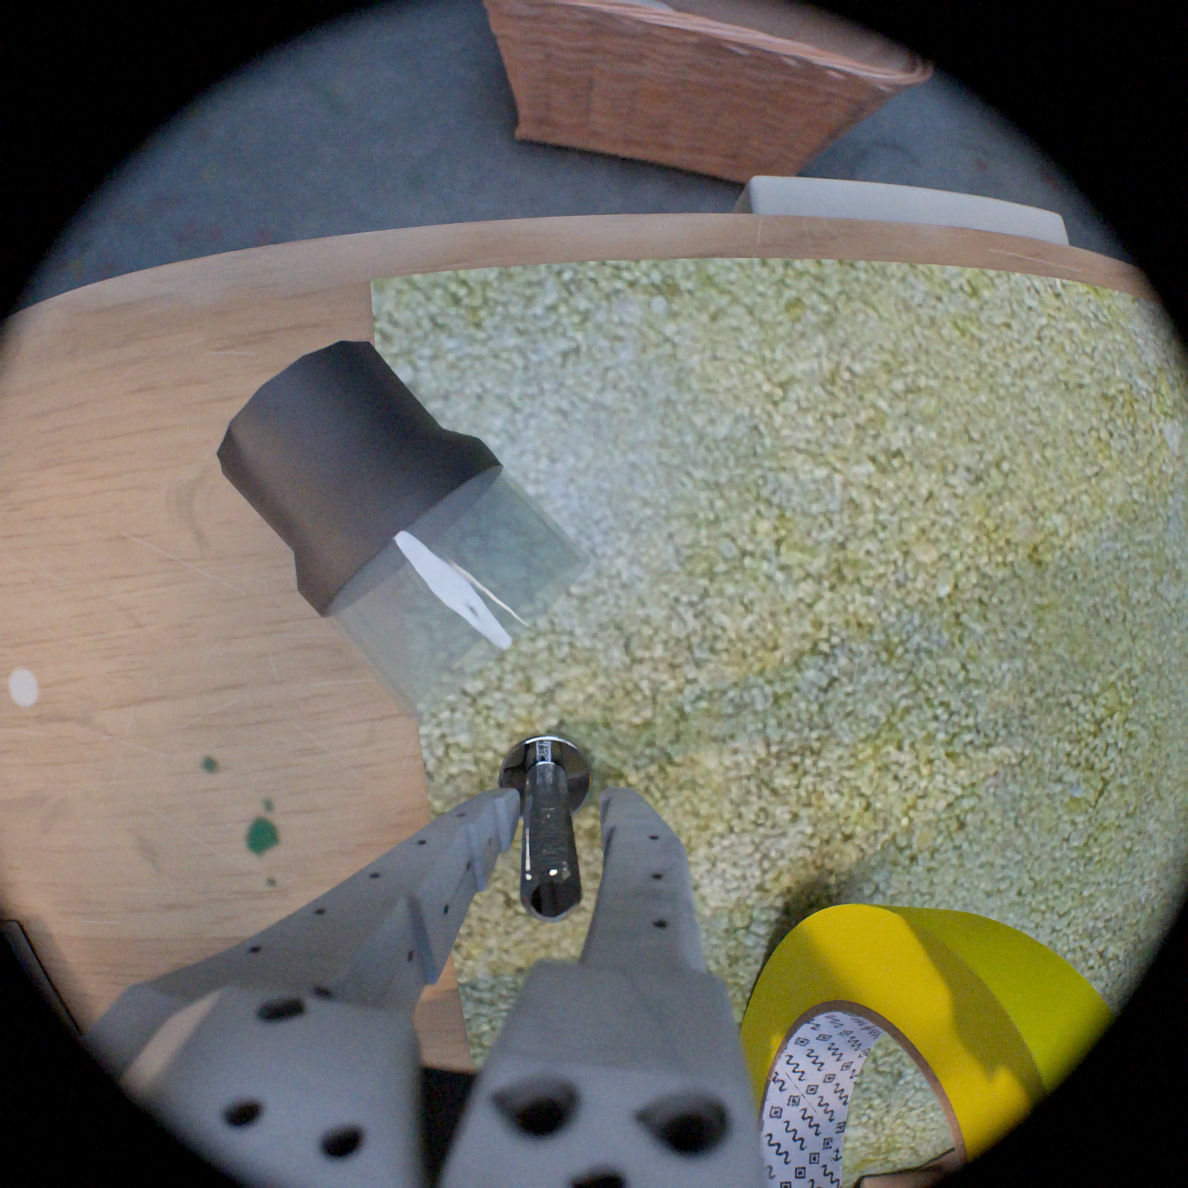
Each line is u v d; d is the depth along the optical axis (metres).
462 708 0.137
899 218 0.156
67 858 0.133
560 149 0.870
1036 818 0.155
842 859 0.150
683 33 0.544
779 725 0.145
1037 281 0.140
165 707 0.132
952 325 0.139
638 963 0.063
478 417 0.131
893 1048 0.159
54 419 0.123
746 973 0.151
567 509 0.135
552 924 0.144
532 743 0.134
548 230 0.130
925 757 0.150
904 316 0.138
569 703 0.140
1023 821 0.155
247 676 0.133
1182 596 0.154
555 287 0.130
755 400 0.137
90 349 0.122
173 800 0.134
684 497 0.137
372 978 0.067
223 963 0.062
